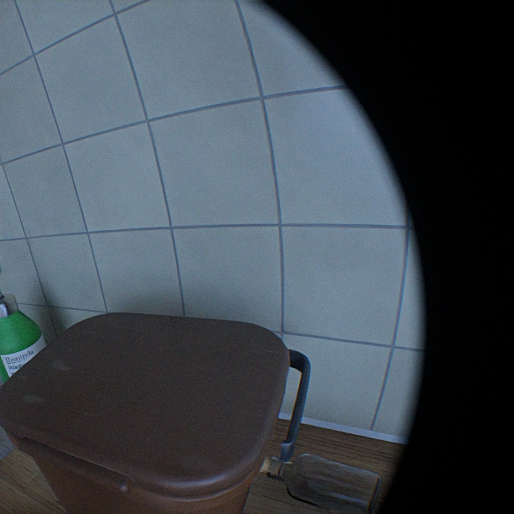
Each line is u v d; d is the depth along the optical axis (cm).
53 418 19.8
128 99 27.9
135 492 15.5
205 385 17.9
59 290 47.3
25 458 39.7
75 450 17.2
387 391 22.2
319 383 27.2
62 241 42.5
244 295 29.5
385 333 20.9
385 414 22.9
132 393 19.5
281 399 16.7
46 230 43.5
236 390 16.7
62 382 22.6
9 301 40.9
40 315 52.8
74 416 19.4
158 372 20.3
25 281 51.3
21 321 41.8
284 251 25.0
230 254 28.7
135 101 27.6
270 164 22.6
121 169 32.3
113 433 17.2
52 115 34.2
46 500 33.4
